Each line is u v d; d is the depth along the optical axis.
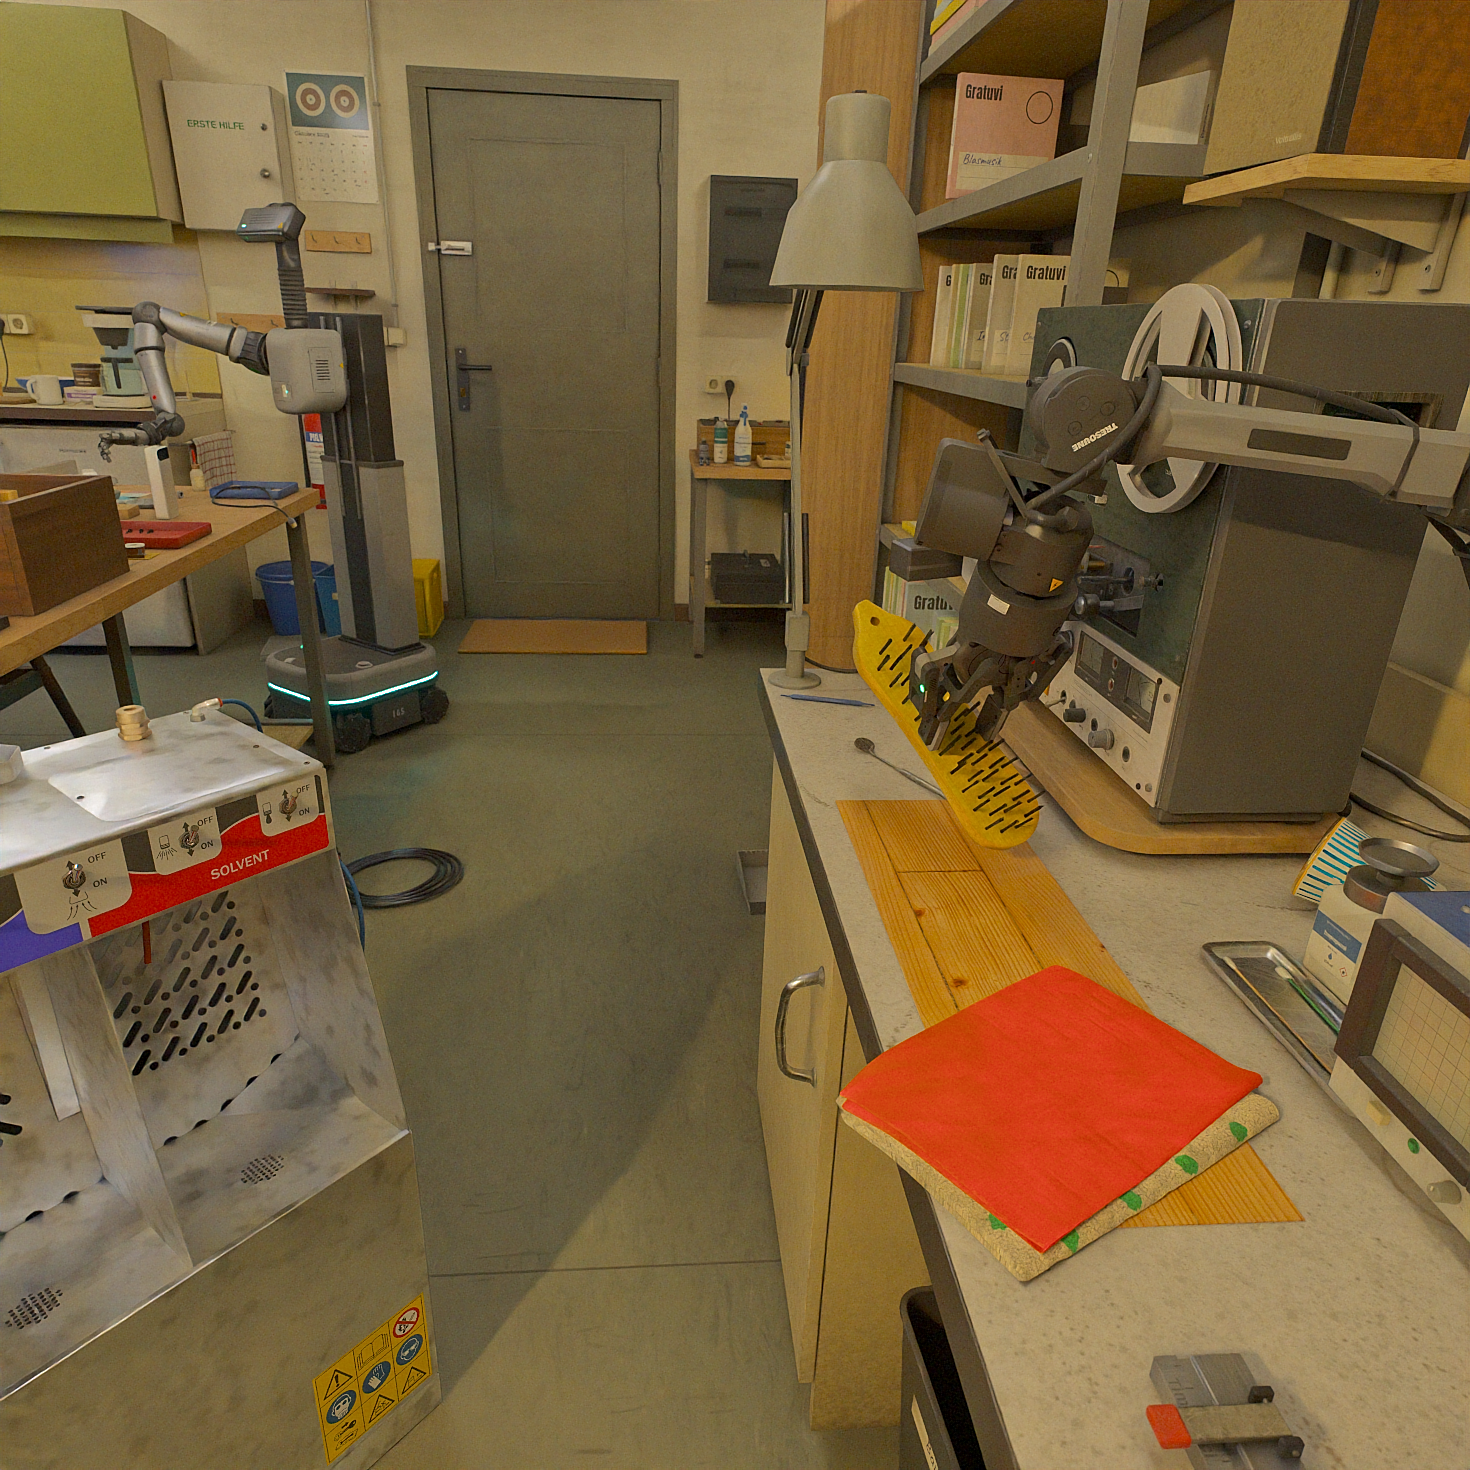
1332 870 0.798
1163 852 0.881
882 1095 0.607
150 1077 1.072
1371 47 0.957
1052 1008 0.685
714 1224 1.496
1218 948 0.759
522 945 2.147
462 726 3.289
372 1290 1.094
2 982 0.970
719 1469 1.178
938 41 1.896
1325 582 0.804
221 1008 1.126
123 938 1.048
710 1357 1.304
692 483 4.260
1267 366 0.737
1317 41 0.977
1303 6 0.991
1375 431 0.635
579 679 3.757
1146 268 1.729
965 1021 0.670
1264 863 0.907
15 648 1.399
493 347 4.059
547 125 3.784
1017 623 0.718
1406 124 0.991
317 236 3.848
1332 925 0.718
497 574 4.406
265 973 1.162
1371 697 0.846
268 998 1.166
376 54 3.660
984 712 0.852
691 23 3.695
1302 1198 0.553
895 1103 0.599
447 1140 1.633
